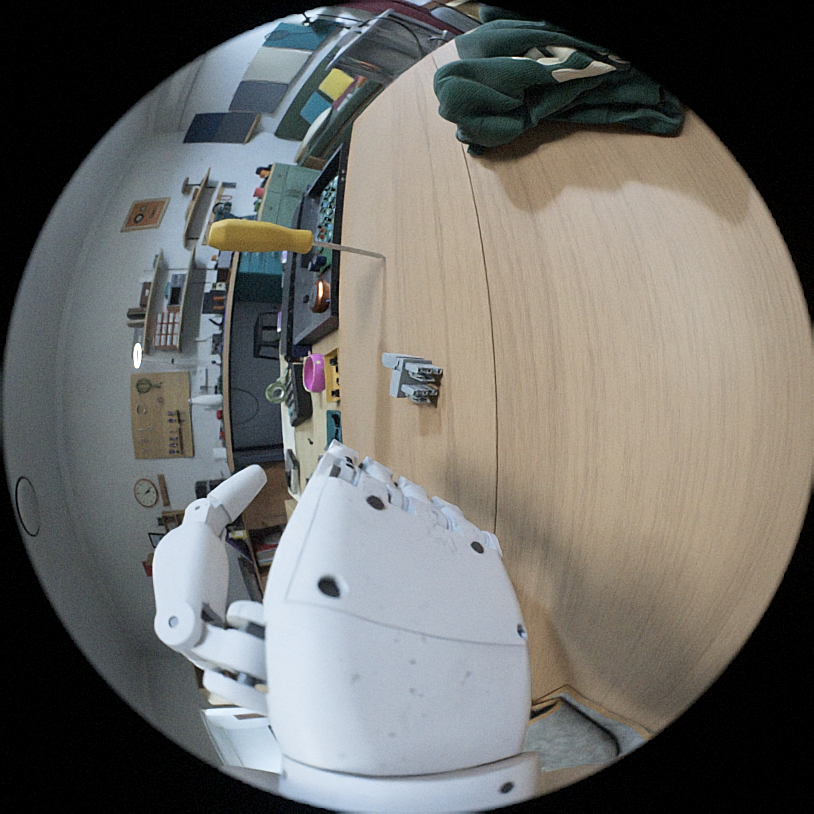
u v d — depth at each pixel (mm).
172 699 692
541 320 166
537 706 130
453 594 63
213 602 51
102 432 1374
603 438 138
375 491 91
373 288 319
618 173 98
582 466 149
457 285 219
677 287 92
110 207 1015
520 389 182
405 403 281
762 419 54
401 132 261
